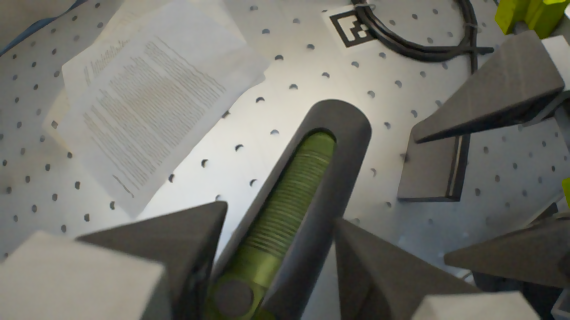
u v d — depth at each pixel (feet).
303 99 1.249
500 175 1.257
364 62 1.297
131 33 1.252
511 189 1.250
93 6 1.273
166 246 0.178
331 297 1.126
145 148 1.169
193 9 1.287
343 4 1.345
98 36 1.240
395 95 1.281
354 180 0.387
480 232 1.206
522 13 0.309
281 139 1.216
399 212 1.198
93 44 1.231
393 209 1.199
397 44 1.278
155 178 1.156
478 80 0.289
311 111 0.443
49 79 1.195
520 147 1.291
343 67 1.286
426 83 1.303
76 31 1.245
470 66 1.342
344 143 0.384
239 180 1.180
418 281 0.185
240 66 1.253
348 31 1.319
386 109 1.267
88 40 1.240
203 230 0.222
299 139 0.393
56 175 1.125
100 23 1.268
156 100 1.205
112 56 1.228
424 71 1.313
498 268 0.245
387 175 1.220
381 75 1.292
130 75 1.216
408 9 1.370
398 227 1.188
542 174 1.278
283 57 1.276
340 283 0.262
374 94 1.281
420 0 1.389
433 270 0.207
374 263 0.211
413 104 1.280
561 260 0.205
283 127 1.225
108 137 1.164
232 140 1.203
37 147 1.137
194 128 1.199
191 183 1.165
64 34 1.239
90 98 1.187
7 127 1.139
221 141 1.200
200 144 1.193
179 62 1.238
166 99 1.208
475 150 1.268
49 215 1.093
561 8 0.263
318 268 0.303
